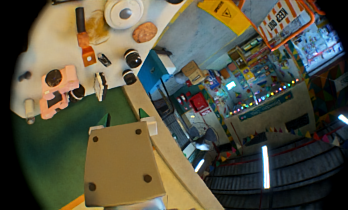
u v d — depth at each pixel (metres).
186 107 5.025
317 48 1.762
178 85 4.168
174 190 0.770
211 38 1.792
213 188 3.616
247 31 2.077
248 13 1.244
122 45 0.267
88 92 0.344
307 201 0.731
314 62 2.120
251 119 3.421
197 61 2.720
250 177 2.904
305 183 1.183
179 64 2.309
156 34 0.309
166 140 0.900
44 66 0.106
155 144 0.817
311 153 1.570
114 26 0.171
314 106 1.758
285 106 2.502
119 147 0.076
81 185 0.351
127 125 0.095
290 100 2.334
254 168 3.083
